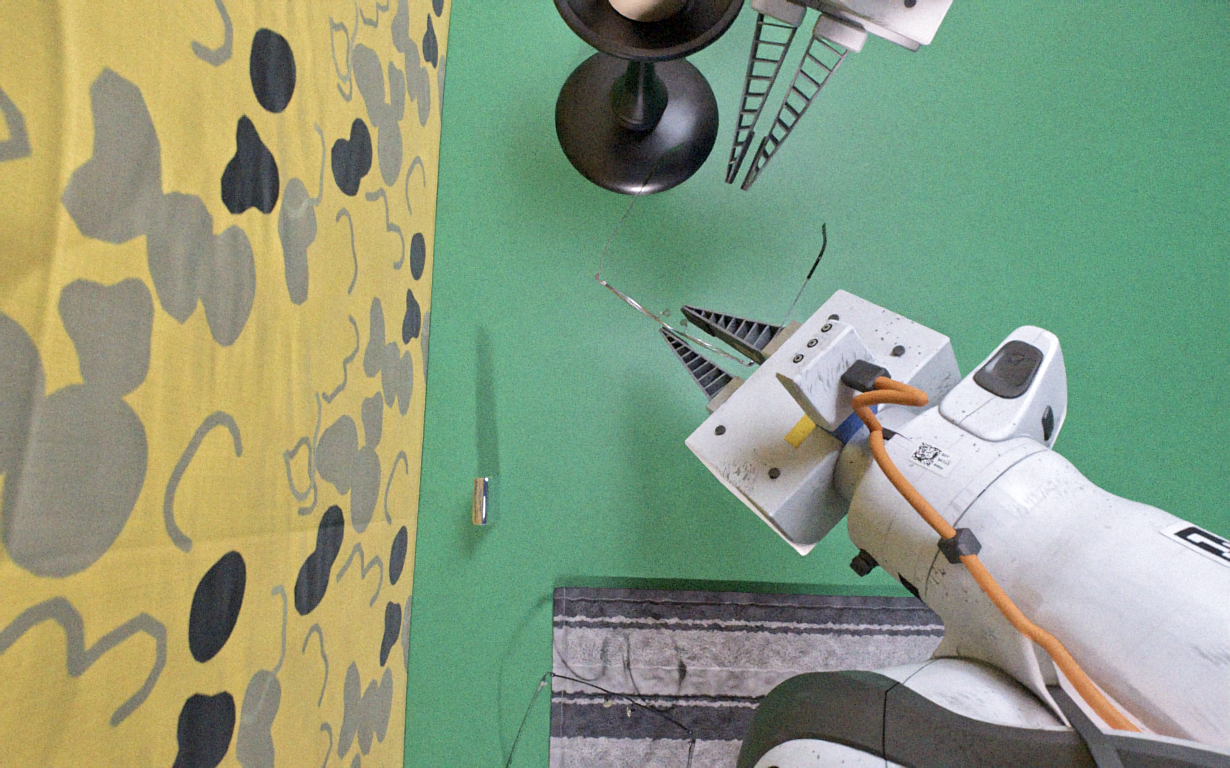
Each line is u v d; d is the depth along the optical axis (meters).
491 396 0.584
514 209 0.606
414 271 0.545
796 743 0.217
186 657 0.254
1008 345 0.302
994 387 0.293
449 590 0.563
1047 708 0.251
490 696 0.552
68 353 0.194
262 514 0.314
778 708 0.234
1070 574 0.231
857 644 0.556
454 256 0.600
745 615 0.558
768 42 0.375
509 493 0.573
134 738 0.226
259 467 0.310
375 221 0.454
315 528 0.372
